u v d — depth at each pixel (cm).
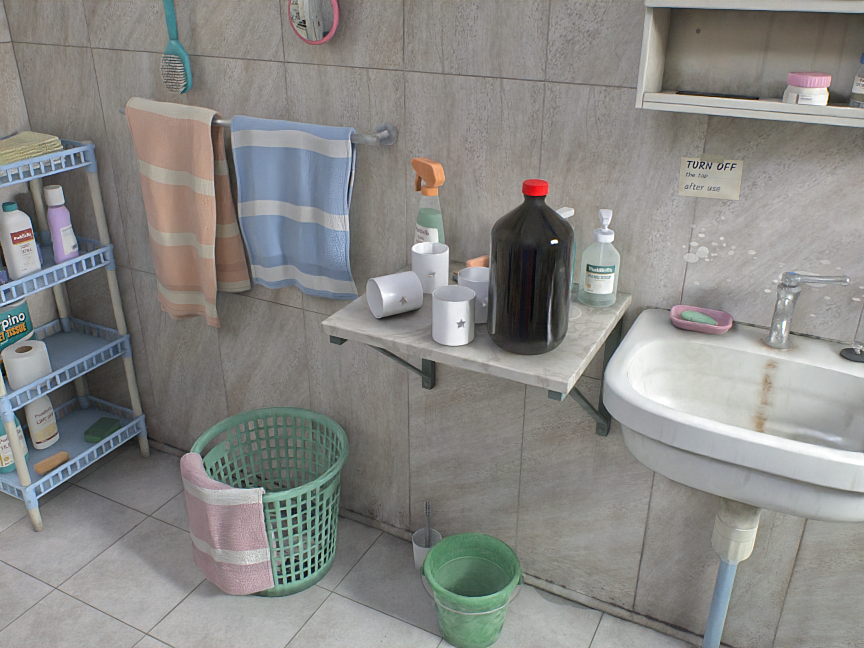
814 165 128.0
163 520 216.0
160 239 190.9
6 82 207.1
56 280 200.1
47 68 203.8
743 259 139.2
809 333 138.8
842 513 111.2
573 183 148.6
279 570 186.1
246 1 167.2
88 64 196.3
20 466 202.1
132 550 205.1
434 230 154.6
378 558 202.7
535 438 176.2
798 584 159.3
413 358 183.8
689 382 139.8
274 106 174.4
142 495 226.1
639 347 135.2
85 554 203.7
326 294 176.8
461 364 127.7
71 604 188.0
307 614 185.4
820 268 133.8
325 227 167.9
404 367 186.2
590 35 136.6
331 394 201.3
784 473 108.7
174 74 178.5
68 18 193.4
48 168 195.0
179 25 178.1
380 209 171.8
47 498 224.7
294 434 206.2
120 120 198.7
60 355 222.4
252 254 183.3
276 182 171.0
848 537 150.3
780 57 123.5
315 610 186.6
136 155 186.5
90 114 203.0
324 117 169.3
